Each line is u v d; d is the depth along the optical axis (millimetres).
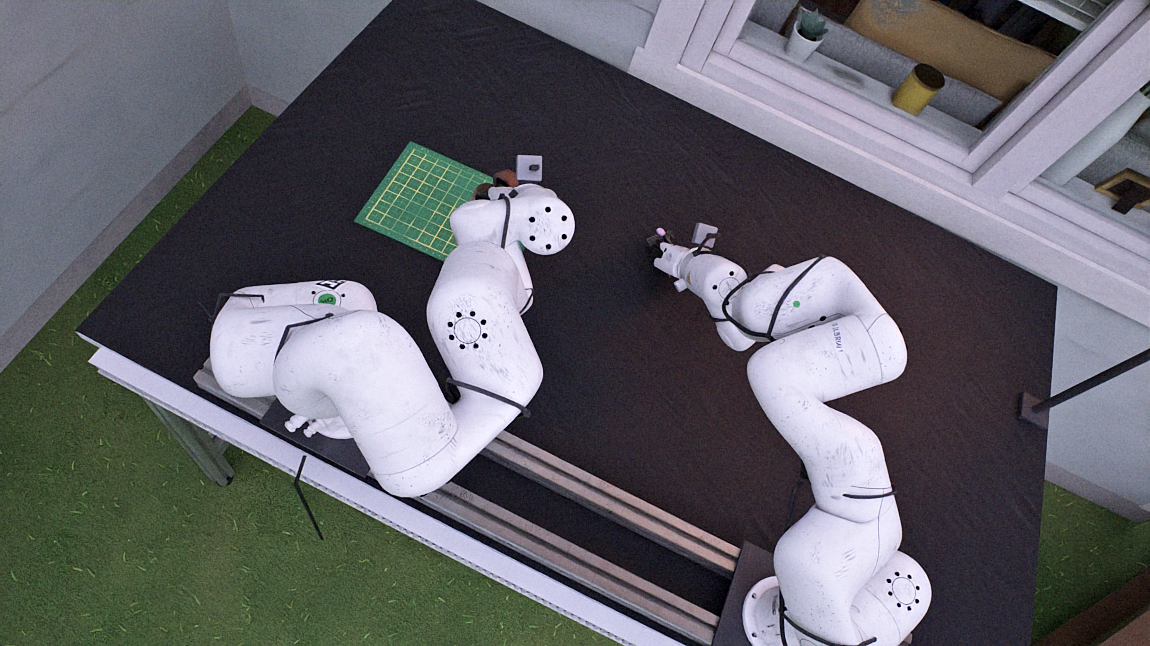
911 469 1317
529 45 1631
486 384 673
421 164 1408
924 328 1481
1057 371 2013
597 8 1667
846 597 753
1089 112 1412
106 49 1766
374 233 1317
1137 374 1909
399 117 1455
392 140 1424
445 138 1454
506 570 1091
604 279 1373
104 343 1121
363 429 593
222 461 1784
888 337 780
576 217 1429
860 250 1546
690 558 1147
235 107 2411
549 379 1252
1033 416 1418
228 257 1234
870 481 769
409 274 1292
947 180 1667
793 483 1255
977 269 1593
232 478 1905
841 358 784
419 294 1277
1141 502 2333
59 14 1589
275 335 727
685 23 1593
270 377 730
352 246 1294
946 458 1344
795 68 1654
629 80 1644
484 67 1569
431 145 1439
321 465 1107
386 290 1267
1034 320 1558
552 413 1224
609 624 1085
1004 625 1210
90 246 2036
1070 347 1927
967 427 1387
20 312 1878
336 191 1342
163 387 1112
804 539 774
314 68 2212
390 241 1316
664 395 1284
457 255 748
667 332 1347
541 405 1226
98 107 1823
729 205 1527
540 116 1535
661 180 1521
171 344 1143
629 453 1218
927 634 1175
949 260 1588
